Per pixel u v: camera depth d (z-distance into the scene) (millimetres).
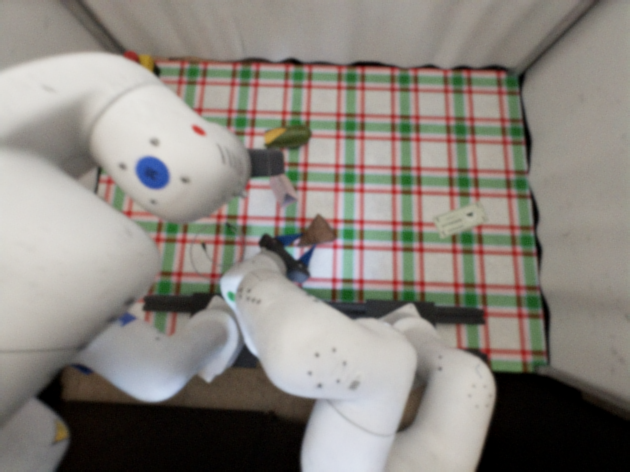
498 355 617
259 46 717
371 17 623
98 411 1184
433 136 712
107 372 308
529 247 660
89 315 119
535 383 729
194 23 647
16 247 101
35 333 104
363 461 196
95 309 120
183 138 143
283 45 710
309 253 560
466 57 722
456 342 622
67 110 127
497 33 643
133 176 143
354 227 670
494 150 705
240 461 922
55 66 125
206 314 518
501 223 671
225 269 653
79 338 121
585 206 558
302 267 490
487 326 628
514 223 671
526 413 754
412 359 217
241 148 220
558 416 657
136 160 139
